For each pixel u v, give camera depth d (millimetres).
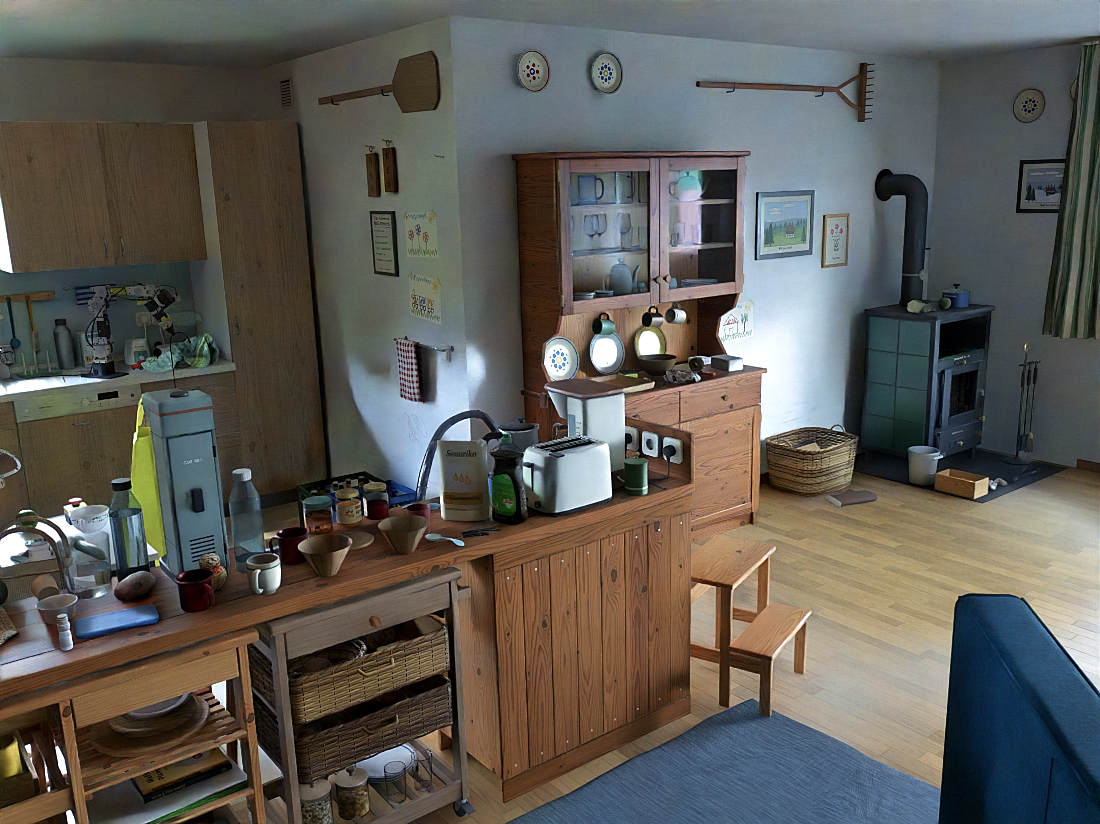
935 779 3018
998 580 4462
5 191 4810
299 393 5691
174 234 5333
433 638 2693
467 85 4255
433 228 4534
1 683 2030
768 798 2939
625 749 3221
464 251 4389
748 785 3004
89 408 5001
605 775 3067
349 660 2772
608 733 3187
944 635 3949
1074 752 1685
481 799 2983
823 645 3893
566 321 4778
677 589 3277
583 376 4904
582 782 3052
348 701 2564
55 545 2633
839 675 3658
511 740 2934
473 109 4293
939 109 6421
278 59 5416
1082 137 5485
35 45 4665
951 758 2348
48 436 4907
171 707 2430
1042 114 5907
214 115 5694
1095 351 5889
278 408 5628
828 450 5610
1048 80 5847
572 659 3032
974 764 2165
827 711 3416
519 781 2980
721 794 2964
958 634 2300
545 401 3299
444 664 2747
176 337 5767
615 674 3162
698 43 5038
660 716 3331
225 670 2331
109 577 2459
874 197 6169
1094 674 3614
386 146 4758
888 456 6433
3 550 3149
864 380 6201
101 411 5041
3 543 3212
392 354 5065
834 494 5716
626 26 4581
